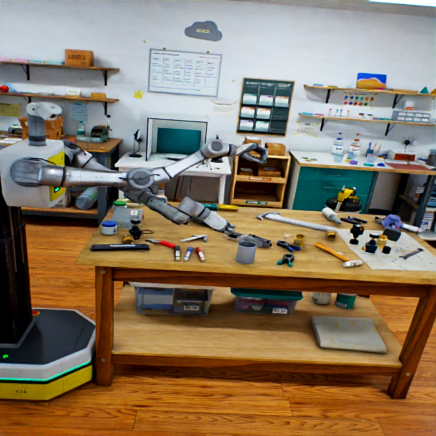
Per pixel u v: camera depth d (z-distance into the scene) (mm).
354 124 4551
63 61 4261
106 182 1773
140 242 2132
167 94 4402
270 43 4219
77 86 4359
